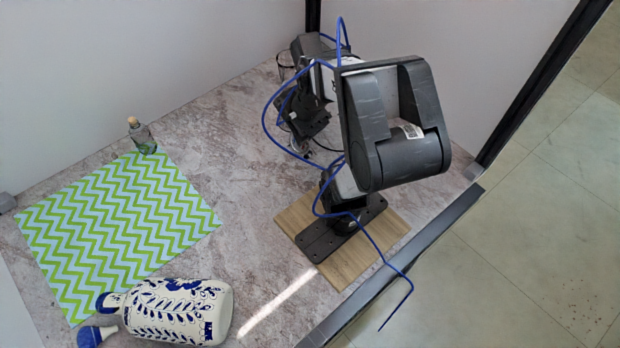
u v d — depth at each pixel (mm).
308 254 712
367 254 724
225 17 849
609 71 2061
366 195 640
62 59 678
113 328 647
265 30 954
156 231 752
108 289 691
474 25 687
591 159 1747
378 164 377
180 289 599
